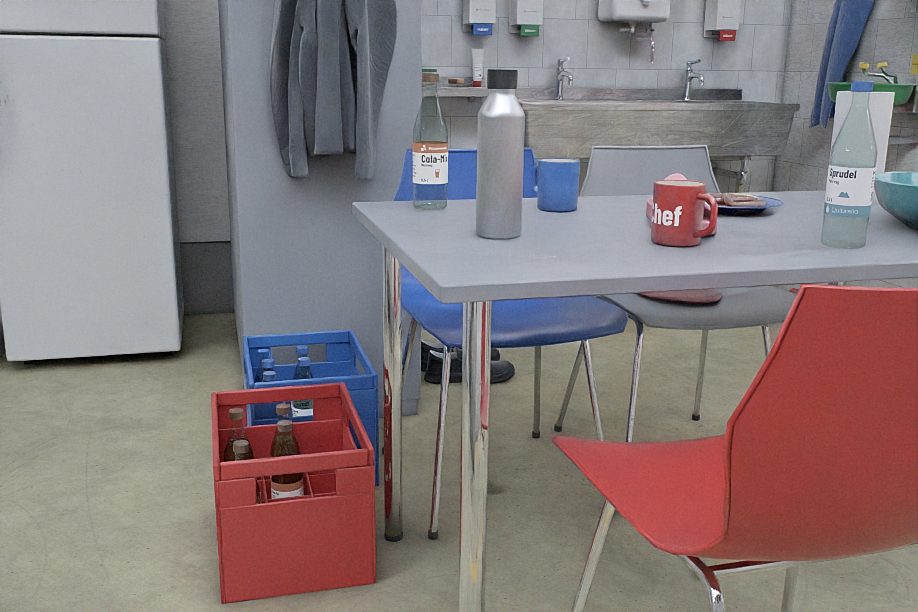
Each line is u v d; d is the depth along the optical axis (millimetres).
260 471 1695
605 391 2922
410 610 1732
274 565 1751
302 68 2284
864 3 3586
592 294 1220
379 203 1845
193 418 2653
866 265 1325
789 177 4166
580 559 1920
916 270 1350
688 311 2129
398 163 2498
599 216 1721
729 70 4088
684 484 1243
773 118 3719
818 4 3905
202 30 3482
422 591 1795
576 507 2147
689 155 2460
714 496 1216
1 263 2916
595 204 1872
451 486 2246
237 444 1821
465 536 1329
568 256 1351
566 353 3307
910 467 959
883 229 1621
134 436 2520
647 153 2448
